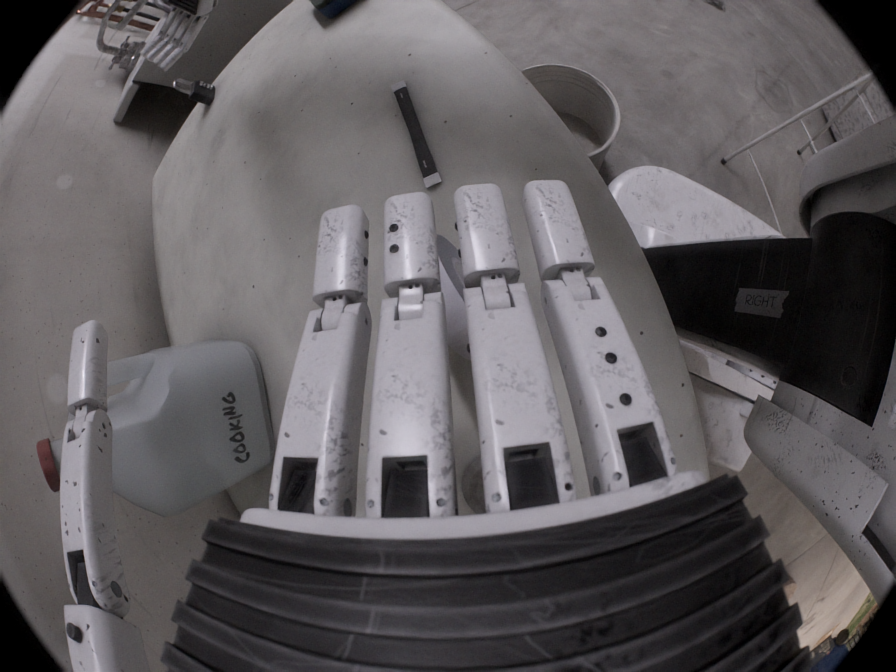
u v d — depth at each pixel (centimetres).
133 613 13.5
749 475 70.5
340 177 23.1
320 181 23.8
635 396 5.0
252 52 25.5
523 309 6.5
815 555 49.5
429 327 6.6
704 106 58.6
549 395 5.3
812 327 9.5
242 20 28.6
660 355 17.5
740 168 59.2
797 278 11.6
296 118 23.9
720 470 75.2
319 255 7.8
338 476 5.0
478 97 18.5
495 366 5.8
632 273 17.4
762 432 11.6
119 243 32.2
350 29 20.5
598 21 62.7
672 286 29.2
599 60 68.0
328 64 22.0
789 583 50.0
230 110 27.6
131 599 14.8
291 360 27.5
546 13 68.2
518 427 5.0
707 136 61.5
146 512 25.0
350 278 7.5
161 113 41.0
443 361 6.2
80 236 23.6
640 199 45.0
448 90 19.1
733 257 19.3
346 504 5.1
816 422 7.9
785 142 46.8
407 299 7.4
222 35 29.2
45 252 16.2
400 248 7.5
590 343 5.8
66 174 17.9
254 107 25.9
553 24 69.0
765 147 52.1
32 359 13.6
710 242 23.0
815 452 6.7
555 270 7.4
